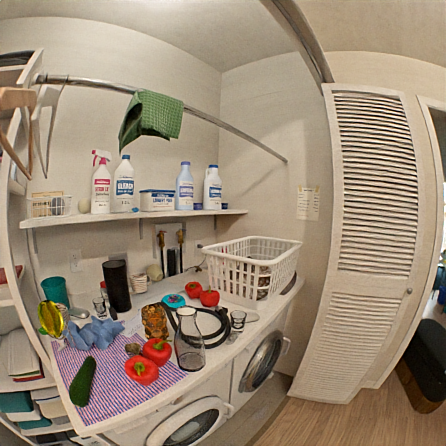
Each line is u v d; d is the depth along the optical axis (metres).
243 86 1.202
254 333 0.581
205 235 1.409
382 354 0.578
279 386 1.045
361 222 0.686
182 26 0.639
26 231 0.450
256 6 0.442
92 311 0.584
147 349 0.376
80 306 0.590
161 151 1.025
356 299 0.718
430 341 0.491
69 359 0.289
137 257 0.984
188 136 1.166
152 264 0.981
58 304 0.448
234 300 0.790
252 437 0.572
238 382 0.718
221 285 0.817
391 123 0.515
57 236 0.606
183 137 1.135
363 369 0.640
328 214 0.971
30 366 0.205
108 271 0.591
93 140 0.684
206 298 0.735
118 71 0.647
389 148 0.546
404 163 0.522
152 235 1.044
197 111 0.488
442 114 0.314
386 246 0.623
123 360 0.376
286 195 1.125
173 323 0.481
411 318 0.620
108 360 0.356
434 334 0.518
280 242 1.179
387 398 0.492
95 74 0.546
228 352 0.481
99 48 0.469
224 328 0.592
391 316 0.590
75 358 0.306
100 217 0.562
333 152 0.716
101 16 0.287
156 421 0.324
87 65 0.477
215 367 0.421
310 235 1.051
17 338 0.269
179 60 0.943
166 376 0.355
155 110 0.366
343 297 0.747
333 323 0.774
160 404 0.268
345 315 0.738
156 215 0.756
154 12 0.436
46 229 0.555
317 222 1.018
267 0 0.210
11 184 0.237
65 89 0.447
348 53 0.640
